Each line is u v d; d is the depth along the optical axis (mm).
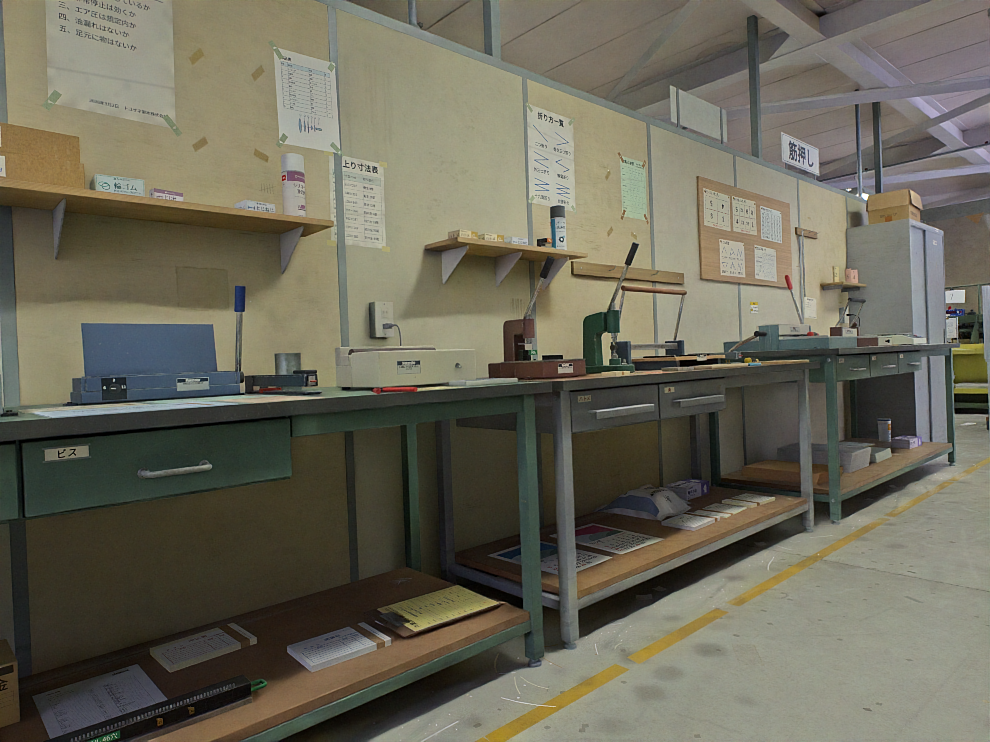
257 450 1314
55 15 1652
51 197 1520
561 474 1936
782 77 5227
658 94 5189
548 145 2876
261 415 1281
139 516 1760
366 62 2265
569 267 2958
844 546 2845
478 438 2573
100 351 1555
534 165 2814
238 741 1288
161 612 1792
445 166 2490
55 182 1504
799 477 3451
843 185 7820
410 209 2377
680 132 3603
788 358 3342
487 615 1816
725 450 3862
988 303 5716
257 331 1988
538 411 2053
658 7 4099
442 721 1581
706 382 2478
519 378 2101
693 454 3527
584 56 4729
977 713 1528
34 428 1035
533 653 1833
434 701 1676
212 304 1900
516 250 2508
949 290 9530
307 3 2121
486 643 1723
